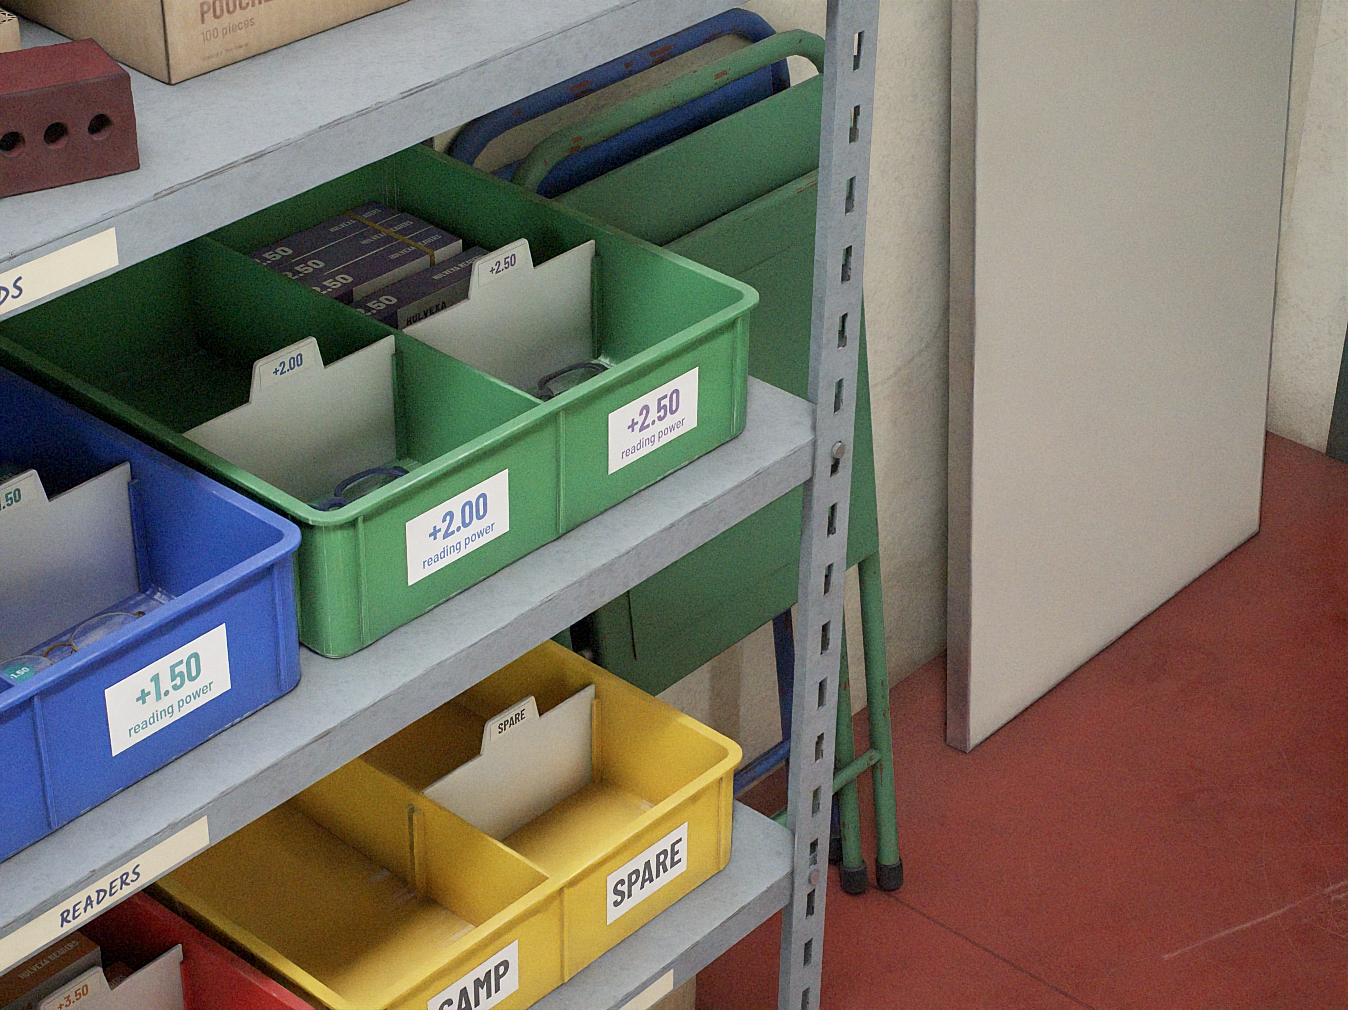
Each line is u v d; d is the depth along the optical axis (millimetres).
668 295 1847
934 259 2764
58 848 1467
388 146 1417
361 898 2004
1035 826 2833
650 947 1970
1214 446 3157
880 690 2630
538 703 2142
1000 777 2902
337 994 1773
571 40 1497
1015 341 2753
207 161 1337
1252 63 2950
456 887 1974
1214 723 2988
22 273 1261
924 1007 2601
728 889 2025
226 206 1345
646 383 1735
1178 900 2738
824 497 1874
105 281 1838
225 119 1379
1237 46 2914
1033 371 2797
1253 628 3144
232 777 1521
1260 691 3040
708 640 2365
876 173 2623
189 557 1622
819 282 1833
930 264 2762
